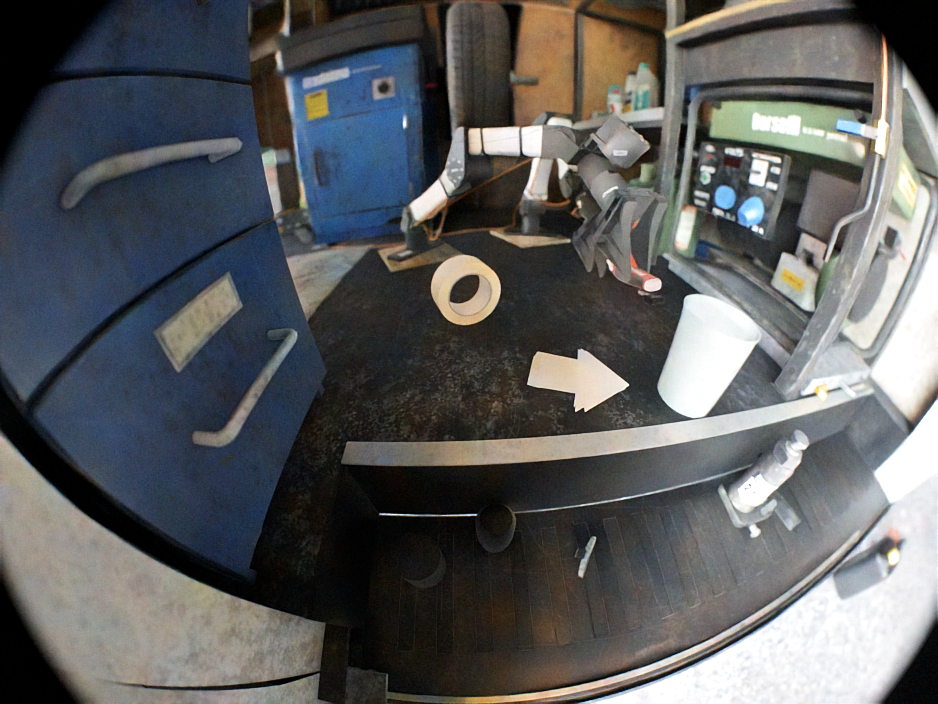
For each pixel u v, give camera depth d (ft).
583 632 0.867
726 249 3.138
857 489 0.938
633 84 2.295
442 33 2.518
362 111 2.314
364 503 1.152
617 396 1.251
